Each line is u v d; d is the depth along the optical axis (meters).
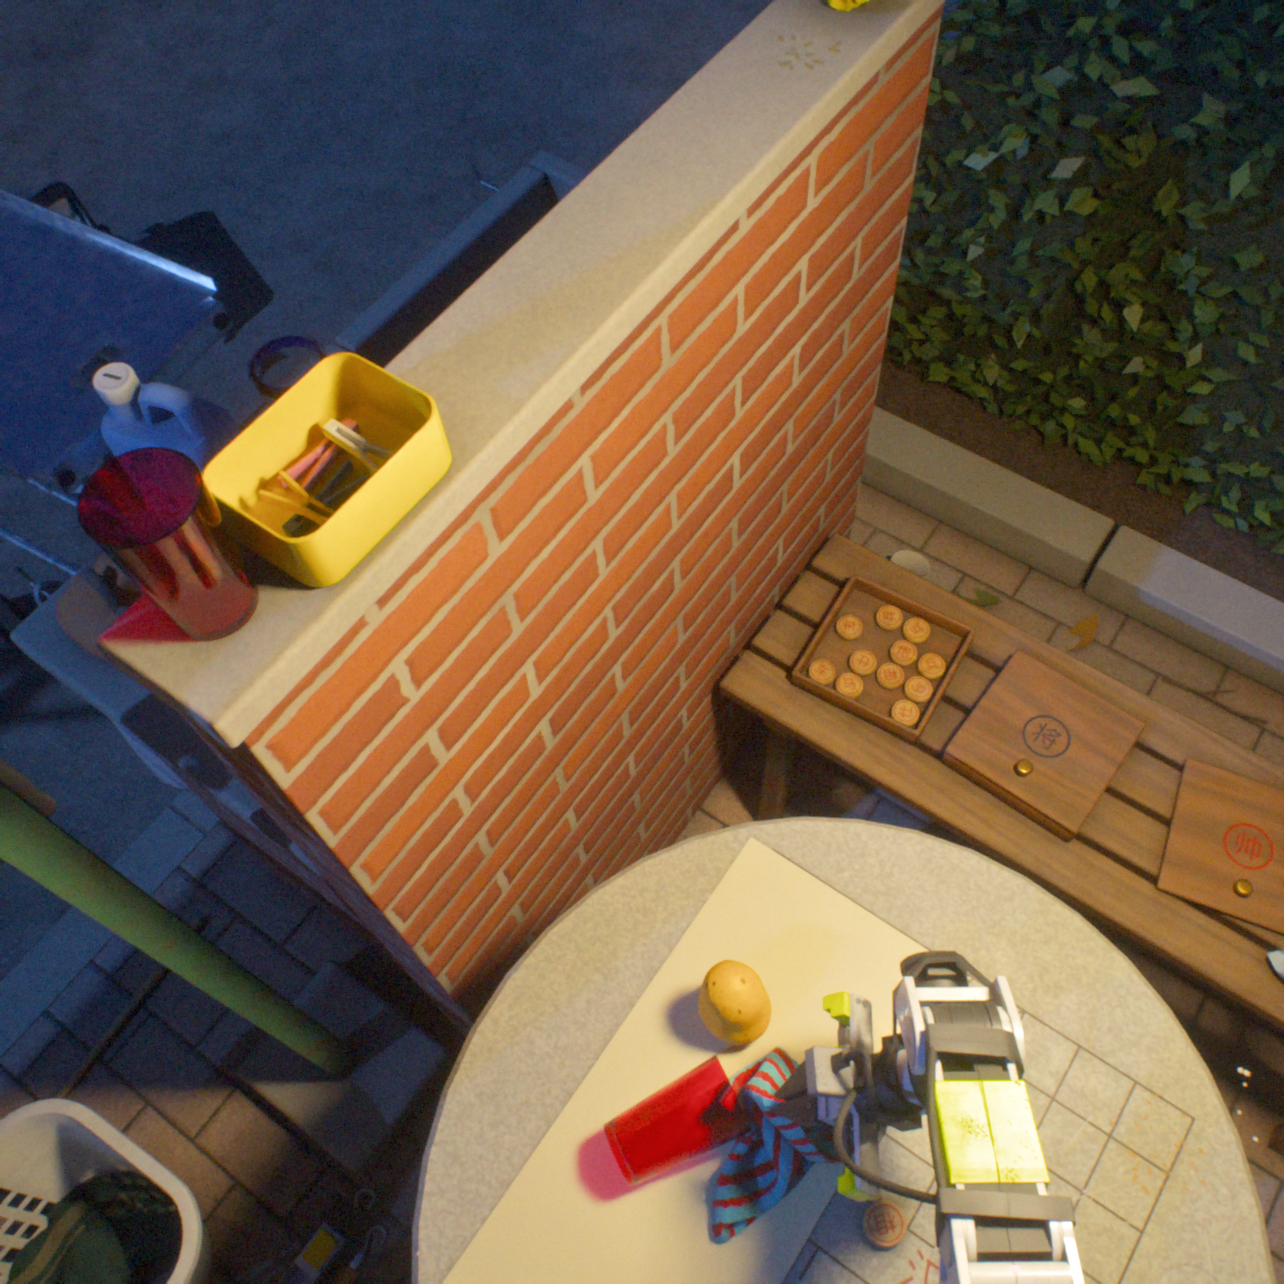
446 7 3.286
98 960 1.973
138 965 1.967
